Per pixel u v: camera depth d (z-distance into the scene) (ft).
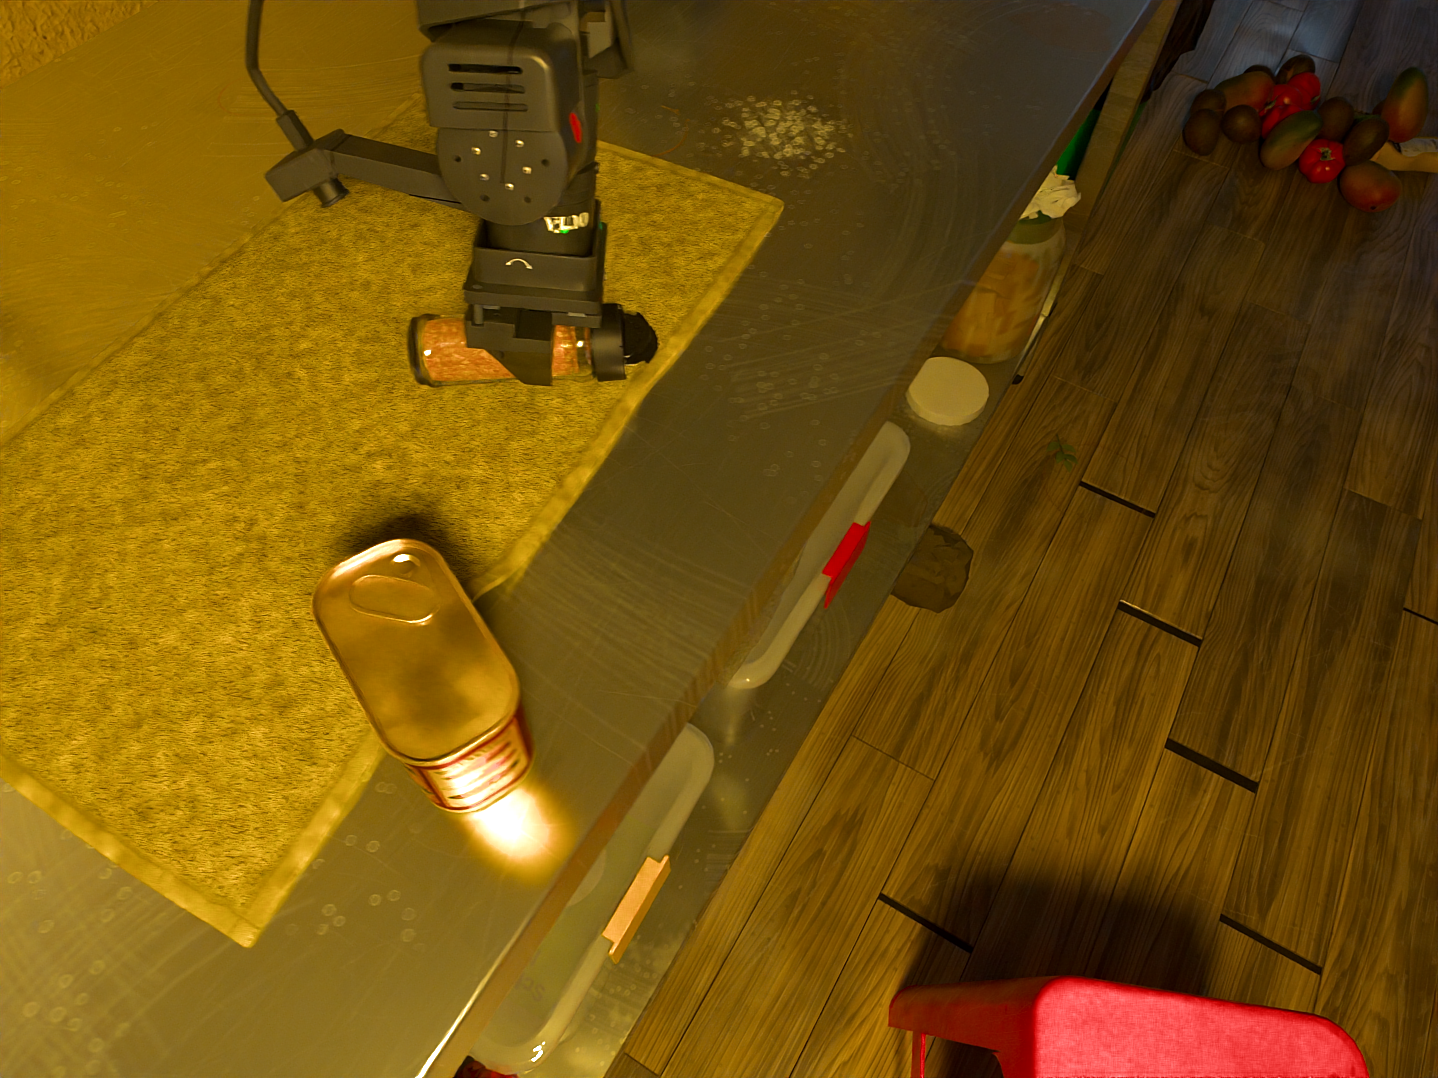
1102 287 5.857
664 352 1.874
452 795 1.282
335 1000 1.236
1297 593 4.648
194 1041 1.206
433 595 1.262
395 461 1.715
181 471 1.696
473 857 1.341
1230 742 4.213
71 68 2.437
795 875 3.870
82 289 1.975
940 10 2.646
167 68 2.440
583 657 1.518
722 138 2.294
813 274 2.027
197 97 2.367
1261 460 5.112
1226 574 4.705
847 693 4.322
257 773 1.390
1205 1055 2.227
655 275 1.998
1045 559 4.739
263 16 2.586
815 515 1.768
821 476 1.726
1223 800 4.065
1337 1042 2.240
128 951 1.264
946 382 4.553
